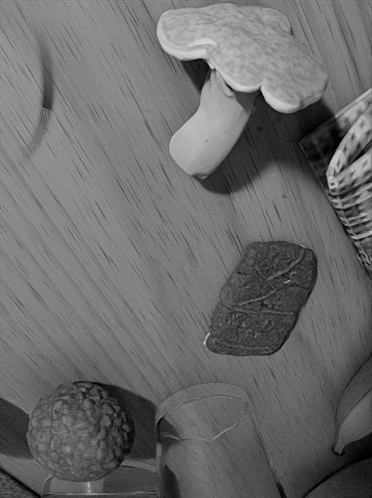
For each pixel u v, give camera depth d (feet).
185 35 0.468
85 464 0.595
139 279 0.677
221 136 0.502
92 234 0.652
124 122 0.592
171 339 0.721
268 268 0.637
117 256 0.664
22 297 0.698
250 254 0.635
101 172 0.617
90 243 0.657
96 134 0.599
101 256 0.665
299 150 0.596
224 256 0.659
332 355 0.738
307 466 0.892
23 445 0.854
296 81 0.411
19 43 0.562
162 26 0.498
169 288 0.682
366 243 0.597
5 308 0.708
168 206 0.632
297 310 0.695
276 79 0.402
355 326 0.711
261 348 0.694
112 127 0.595
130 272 0.673
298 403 0.790
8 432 0.837
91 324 0.713
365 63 0.549
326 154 0.571
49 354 0.742
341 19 0.531
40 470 0.894
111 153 0.607
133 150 0.605
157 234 0.648
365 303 0.692
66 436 0.614
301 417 0.810
